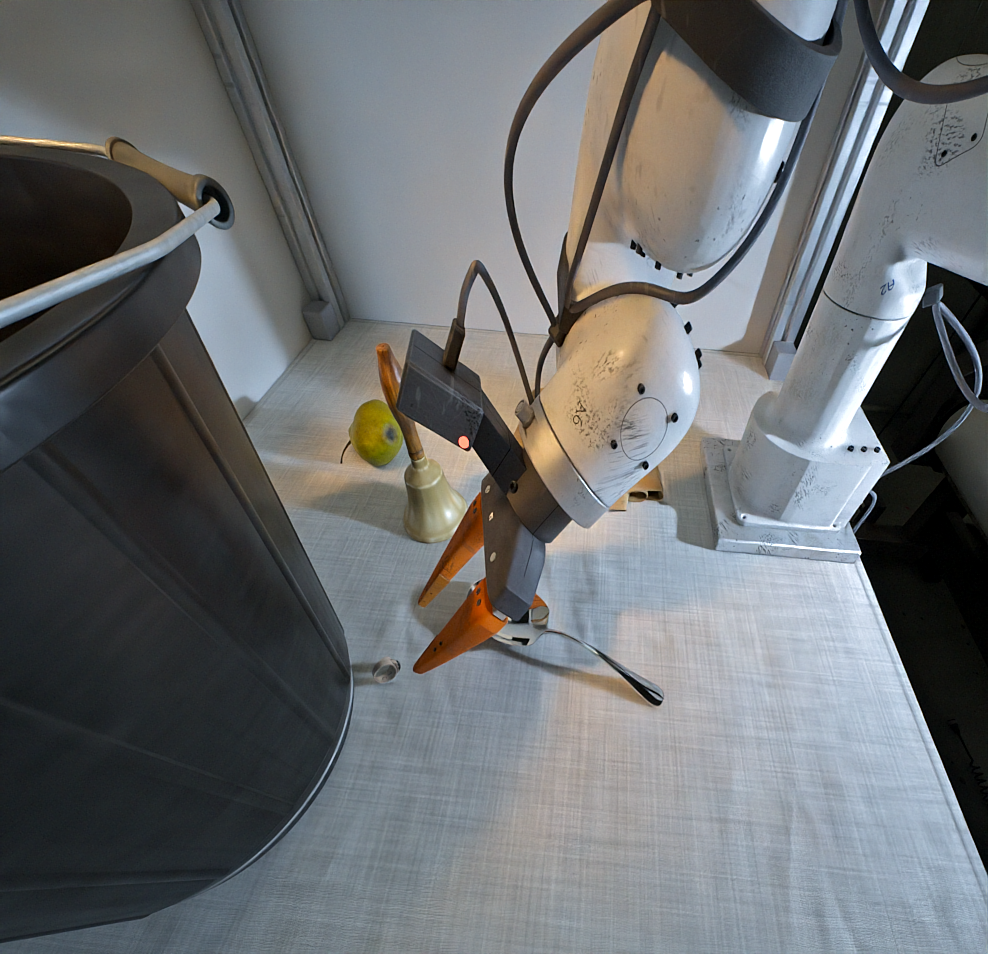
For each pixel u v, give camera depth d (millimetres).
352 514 452
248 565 190
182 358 157
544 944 260
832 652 381
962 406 1036
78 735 136
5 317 96
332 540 431
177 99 430
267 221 553
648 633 385
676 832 296
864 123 464
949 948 266
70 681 128
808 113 148
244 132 507
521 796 305
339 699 295
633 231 174
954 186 244
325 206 585
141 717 153
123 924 257
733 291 619
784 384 394
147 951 251
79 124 352
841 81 461
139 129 397
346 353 634
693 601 407
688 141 138
